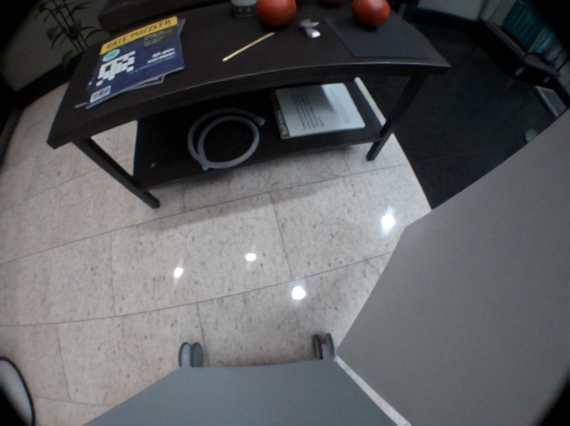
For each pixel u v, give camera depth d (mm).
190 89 345
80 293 634
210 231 723
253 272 682
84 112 332
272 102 716
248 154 641
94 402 506
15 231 699
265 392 343
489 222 261
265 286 668
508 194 242
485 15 1158
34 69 840
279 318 637
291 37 397
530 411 74
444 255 338
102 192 768
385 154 837
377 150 758
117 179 536
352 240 719
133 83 340
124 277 663
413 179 802
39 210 738
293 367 474
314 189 778
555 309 104
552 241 137
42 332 568
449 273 295
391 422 199
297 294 661
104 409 503
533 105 1080
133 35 412
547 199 163
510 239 202
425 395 184
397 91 973
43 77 916
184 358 534
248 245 710
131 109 338
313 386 352
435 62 394
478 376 142
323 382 365
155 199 722
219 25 420
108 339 590
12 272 634
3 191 773
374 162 822
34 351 536
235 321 631
